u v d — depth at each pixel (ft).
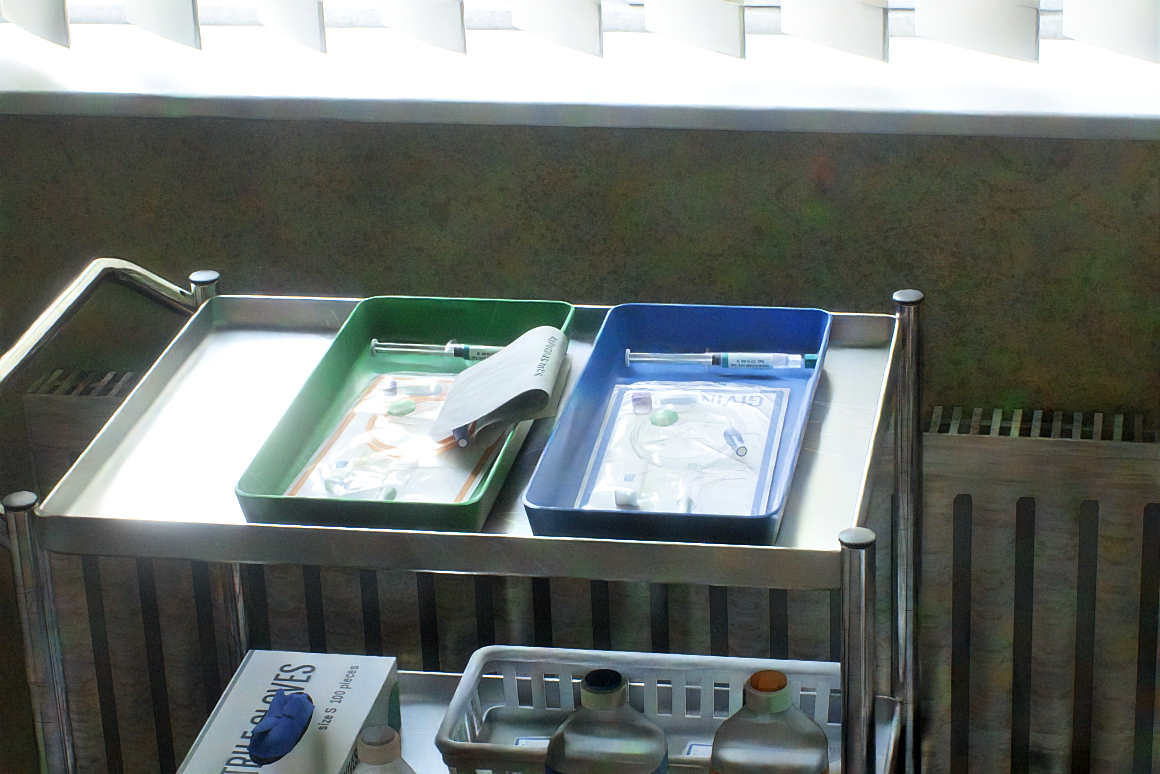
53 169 7.952
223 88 7.701
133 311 8.079
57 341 8.167
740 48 7.493
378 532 5.940
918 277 7.566
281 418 6.403
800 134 7.474
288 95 7.624
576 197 7.671
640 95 7.485
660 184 7.608
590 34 7.585
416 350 6.922
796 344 6.892
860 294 7.618
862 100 7.367
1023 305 7.538
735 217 7.602
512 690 7.376
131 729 8.329
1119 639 7.576
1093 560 7.529
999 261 7.503
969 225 7.480
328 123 7.730
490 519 6.147
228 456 6.506
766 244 7.615
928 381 7.678
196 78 7.797
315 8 7.679
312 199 7.829
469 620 7.971
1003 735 7.776
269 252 7.919
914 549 7.133
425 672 7.547
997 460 7.449
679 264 7.688
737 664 7.224
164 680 8.269
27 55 8.075
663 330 6.947
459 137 7.670
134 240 7.989
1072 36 7.549
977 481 7.485
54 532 6.085
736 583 5.836
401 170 7.742
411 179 7.747
